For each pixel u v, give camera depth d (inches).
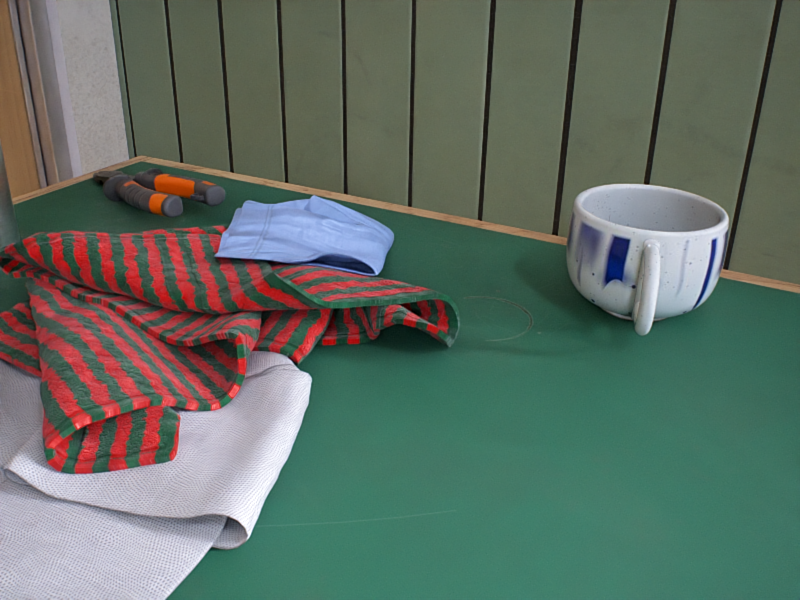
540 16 33.46
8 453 15.31
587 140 34.57
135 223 27.43
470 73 35.96
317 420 16.96
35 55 42.50
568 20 32.96
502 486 15.07
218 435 15.65
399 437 16.45
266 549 13.49
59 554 13.01
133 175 32.40
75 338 17.01
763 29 29.48
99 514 13.82
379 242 23.50
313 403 17.54
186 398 16.15
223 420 16.09
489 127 36.59
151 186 29.56
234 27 41.32
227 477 14.08
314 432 16.56
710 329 20.91
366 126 39.75
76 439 15.04
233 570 13.03
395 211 28.81
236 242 21.77
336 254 20.35
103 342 17.06
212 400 16.66
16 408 16.75
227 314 19.18
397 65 37.60
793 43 29.18
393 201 40.71
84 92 44.89
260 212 23.96
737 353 19.76
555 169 35.81
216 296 19.23
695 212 21.84
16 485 14.42
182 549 13.24
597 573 13.07
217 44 42.31
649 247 18.63
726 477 15.35
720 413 17.35
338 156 41.29
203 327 18.82
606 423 16.98
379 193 40.93
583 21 32.68
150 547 13.26
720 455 15.98
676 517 14.31
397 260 24.77
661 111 32.54
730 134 31.54
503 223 38.15
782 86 29.94
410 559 13.33
